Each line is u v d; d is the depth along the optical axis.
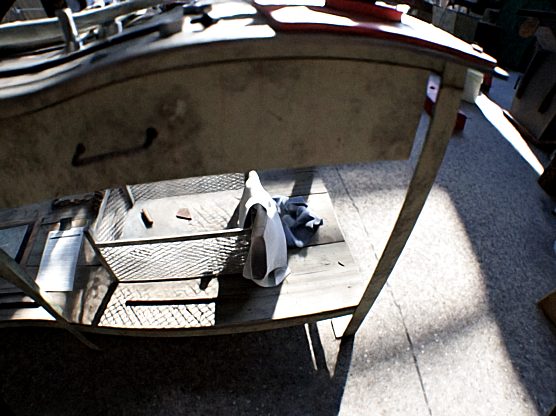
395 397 0.731
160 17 0.414
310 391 0.773
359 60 0.311
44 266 0.768
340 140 0.386
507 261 1.084
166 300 0.745
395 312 0.963
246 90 0.317
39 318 0.630
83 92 0.270
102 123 0.302
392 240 0.558
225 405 0.729
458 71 0.316
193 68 0.286
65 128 0.288
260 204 0.681
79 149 0.308
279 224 0.815
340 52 0.298
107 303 0.721
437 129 0.384
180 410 0.695
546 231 1.213
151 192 1.000
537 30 1.566
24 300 0.663
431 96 2.030
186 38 0.228
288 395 0.764
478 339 0.833
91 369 0.731
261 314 0.739
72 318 0.659
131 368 0.774
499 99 2.855
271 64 0.300
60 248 0.835
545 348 0.762
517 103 2.184
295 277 0.822
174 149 0.353
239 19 0.292
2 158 0.280
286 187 1.084
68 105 0.268
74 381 0.683
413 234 1.220
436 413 0.659
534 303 0.901
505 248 1.142
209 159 0.373
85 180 0.351
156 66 0.272
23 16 3.409
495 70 0.266
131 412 0.652
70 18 0.258
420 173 0.442
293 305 0.760
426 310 0.959
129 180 0.370
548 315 0.850
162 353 0.836
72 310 0.679
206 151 0.364
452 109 0.361
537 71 1.873
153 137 0.322
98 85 0.265
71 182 0.347
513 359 0.746
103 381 0.710
